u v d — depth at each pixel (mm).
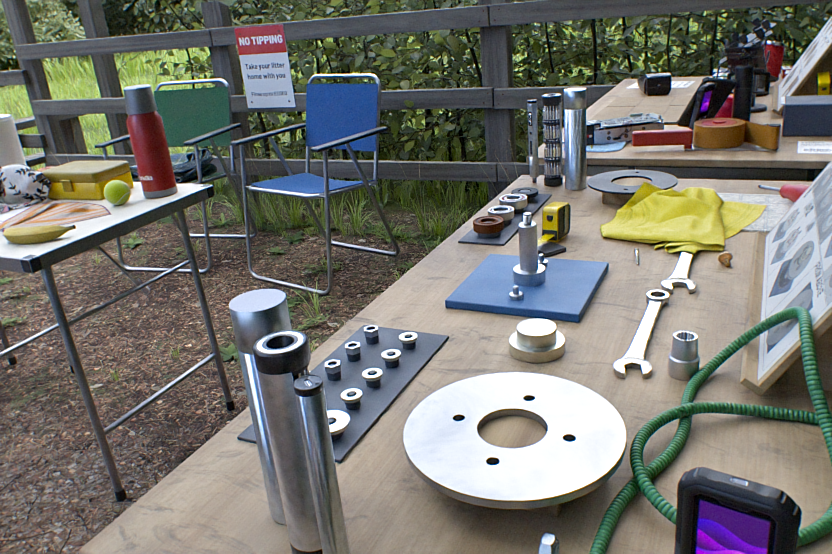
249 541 574
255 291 551
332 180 3289
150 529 598
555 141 1427
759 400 691
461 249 1163
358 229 3725
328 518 489
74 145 5046
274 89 3670
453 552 542
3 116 2141
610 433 600
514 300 930
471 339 865
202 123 3612
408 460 602
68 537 1736
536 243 960
